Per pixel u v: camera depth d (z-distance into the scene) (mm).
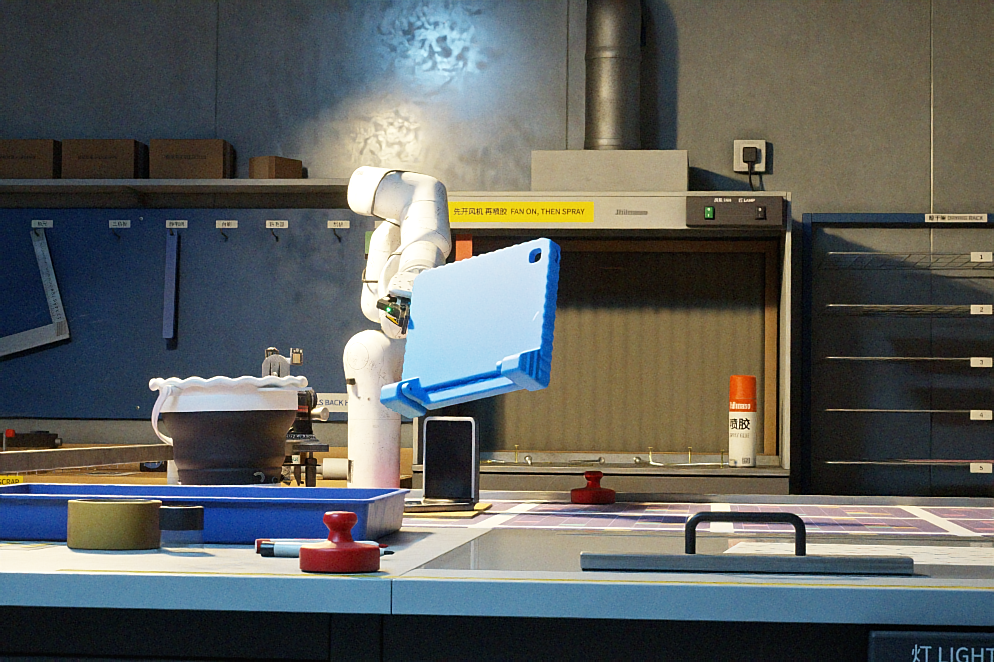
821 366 5699
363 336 3821
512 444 5600
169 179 5701
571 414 5580
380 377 3810
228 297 5856
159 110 5915
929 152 5694
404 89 5847
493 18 5830
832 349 5698
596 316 5603
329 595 1823
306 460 3390
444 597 1813
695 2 5775
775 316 5532
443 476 3079
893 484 5666
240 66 5897
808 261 5665
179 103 5910
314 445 3359
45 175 5759
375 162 5846
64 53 5950
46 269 5877
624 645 1838
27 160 5768
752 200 5063
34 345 5863
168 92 5915
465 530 2604
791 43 5744
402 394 3119
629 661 1837
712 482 5060
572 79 5801
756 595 1787
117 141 5746
